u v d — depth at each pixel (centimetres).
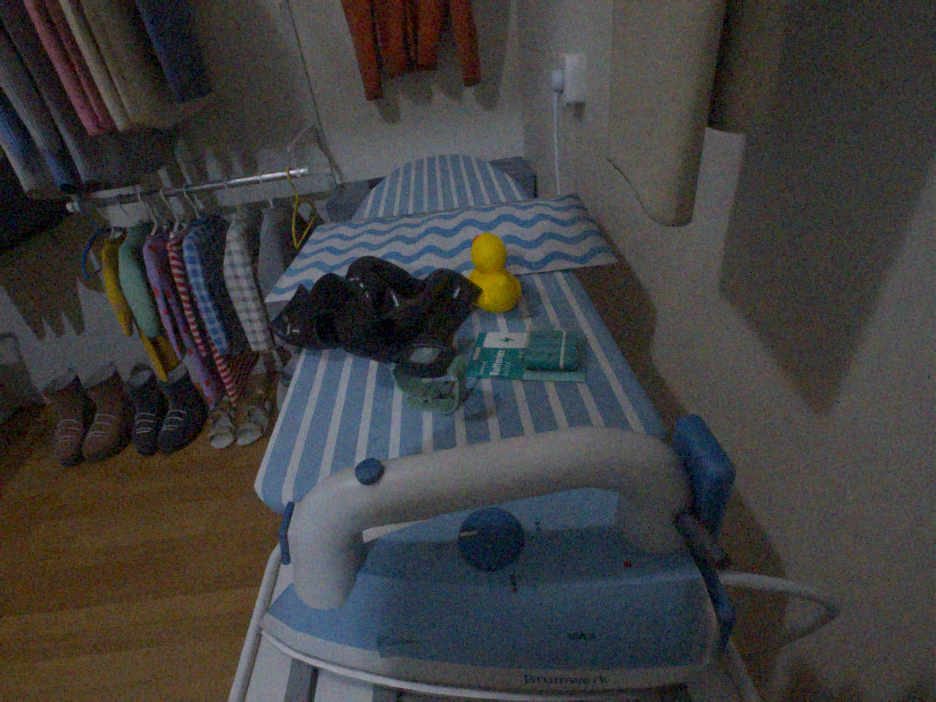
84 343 207.4
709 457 23.8
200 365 158.0
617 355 50.8
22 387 218.4
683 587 25.3
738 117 29.7
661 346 72.7
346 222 95.5
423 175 117.6
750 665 58.9
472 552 27.2
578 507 29.7
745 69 28.3
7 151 112.2
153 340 158.9
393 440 45.0
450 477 24.0
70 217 178.0
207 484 167.8
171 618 129.6
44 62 107.4
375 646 28.6
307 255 84.0
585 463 23.5
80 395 190.0
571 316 58.0
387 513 24.3
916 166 29.6
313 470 43.3
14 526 163.9
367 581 28.0
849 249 35.5
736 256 49.9
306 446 45.9
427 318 54.3
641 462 23.8
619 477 23.8
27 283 191.3
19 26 102.1
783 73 39.7
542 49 122.7
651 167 33.6
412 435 45.2
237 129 164.4
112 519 160.6
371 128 166.2
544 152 137.5
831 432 39.8
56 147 109.9
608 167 85.3
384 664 29.0
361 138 167.8
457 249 76.4
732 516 58.3
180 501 163.1
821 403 40.5
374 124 165.5
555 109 96.8
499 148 171.7
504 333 56.7
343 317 52.8
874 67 31.4
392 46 145.3
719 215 52.1
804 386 42.3
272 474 43.6
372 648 28.7
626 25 37.9
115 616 132.2
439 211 93.3
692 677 26.5
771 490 49.5
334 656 30.0
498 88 161.2
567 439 24.1
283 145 167.8
